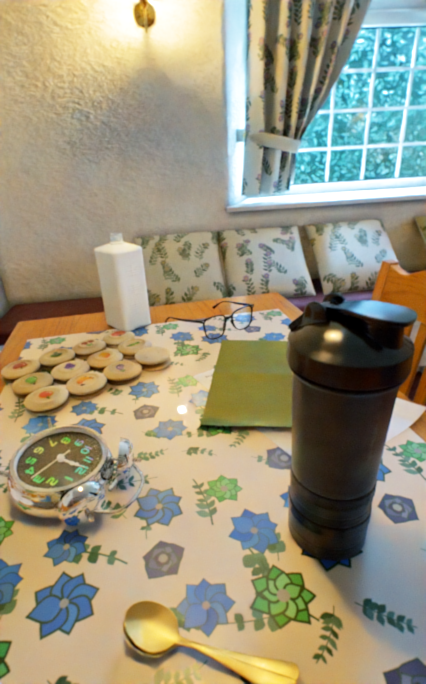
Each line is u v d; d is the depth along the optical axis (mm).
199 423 565
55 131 1773
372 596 335
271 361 719
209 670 293
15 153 1794
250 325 877
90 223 1958
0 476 488
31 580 364
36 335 890
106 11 1612
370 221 2057
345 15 1746
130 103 1758
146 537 399
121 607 338
